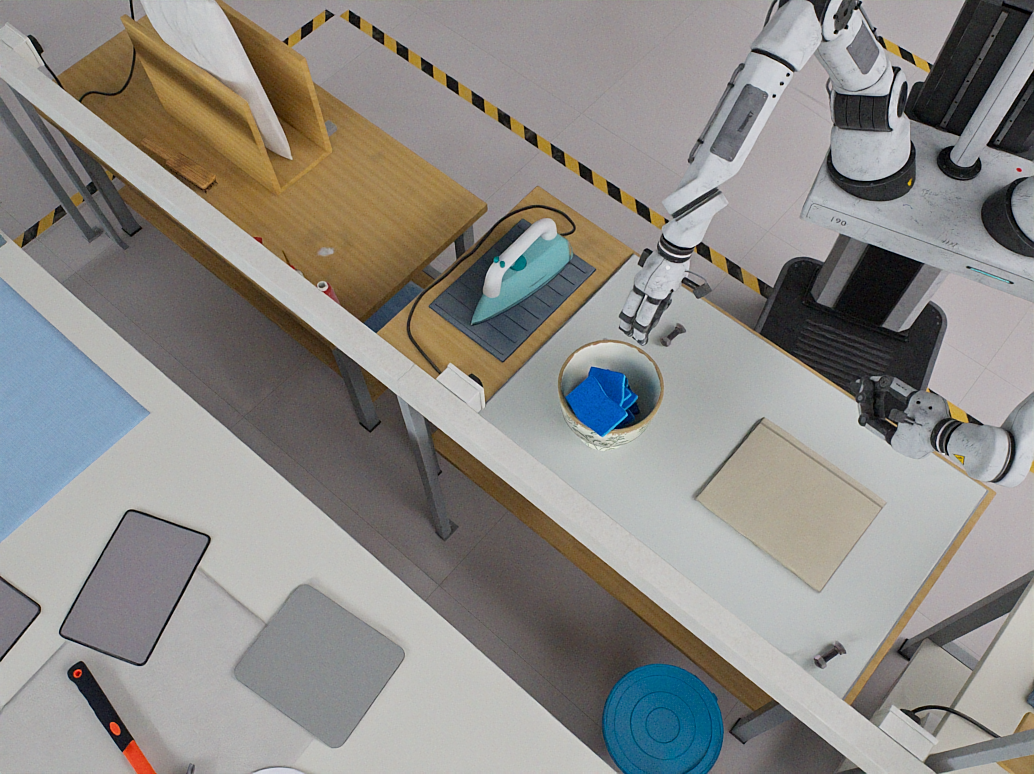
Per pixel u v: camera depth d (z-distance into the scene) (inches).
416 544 104.45
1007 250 73.19
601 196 126.16
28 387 75.88
